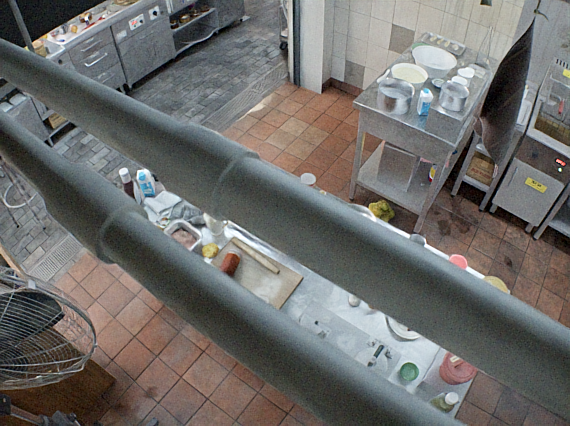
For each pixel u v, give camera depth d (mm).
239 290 159
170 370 2294
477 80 2187
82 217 180
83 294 2611
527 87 2388
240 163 244
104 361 2324
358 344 1516
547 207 2460
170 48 4132
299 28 3425
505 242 2747
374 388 132
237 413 2135
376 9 3033
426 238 2801
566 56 2270
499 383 2141
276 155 3346
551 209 2503
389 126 2316
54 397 1822
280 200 226
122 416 2120
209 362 2323
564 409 161
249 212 233
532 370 166
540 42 2339
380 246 204
